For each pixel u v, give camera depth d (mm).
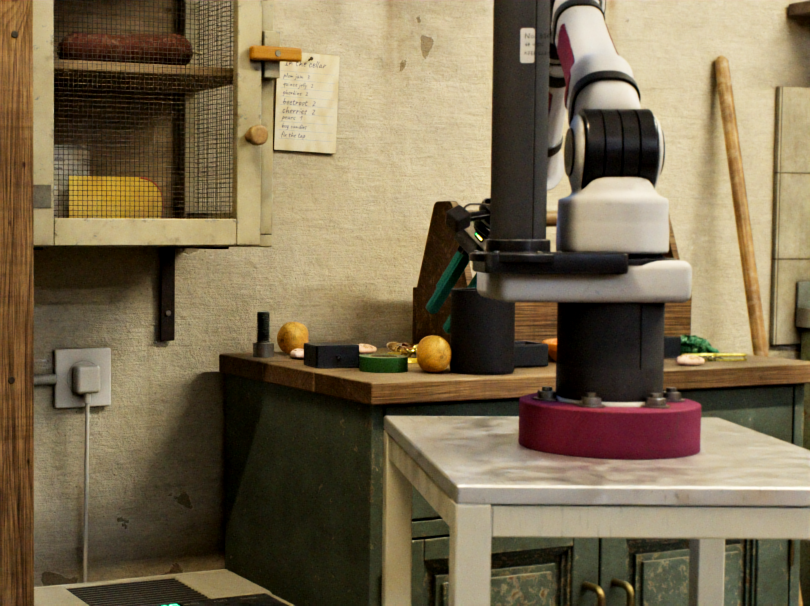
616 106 1416
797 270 2560
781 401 2003
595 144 1371
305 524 1912
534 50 1343
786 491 1200
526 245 1348
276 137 2161
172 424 2127
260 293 2170
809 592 2559
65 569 2075
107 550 2098
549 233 2369
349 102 2213
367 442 1762
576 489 1204
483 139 2309
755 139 2522
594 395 1369
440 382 1765
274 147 2161
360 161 2226
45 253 2038
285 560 1966
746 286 2410
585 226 1377
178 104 2089
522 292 1360
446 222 1870
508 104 1350
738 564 1998
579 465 1309
